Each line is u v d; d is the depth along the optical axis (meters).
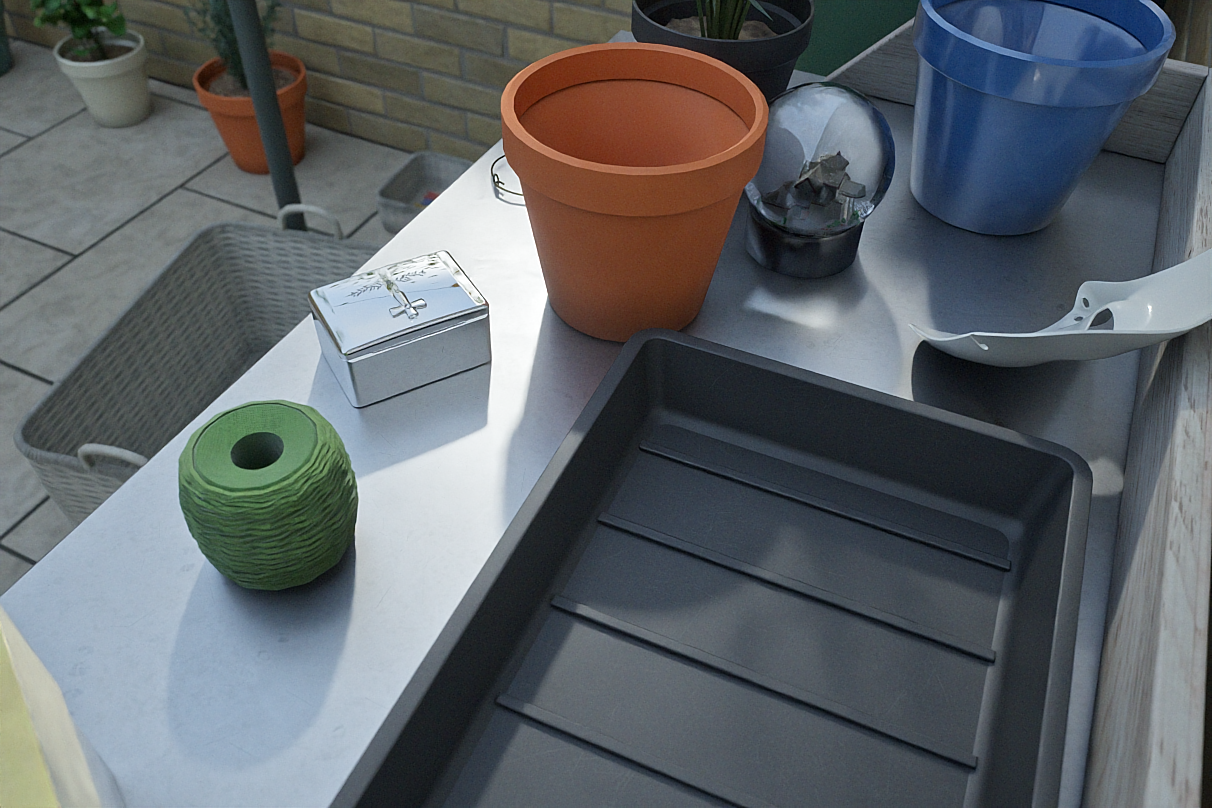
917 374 0.601
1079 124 0.626
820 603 0.478
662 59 0.605
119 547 0.495
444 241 0.686
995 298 0.656
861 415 0.517
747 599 0.479
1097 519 0.524
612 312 0.591
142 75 2.401
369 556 0.495
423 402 0.573
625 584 0.483
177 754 0.420
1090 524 0.521
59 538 1.557
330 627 0.465
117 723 0.429
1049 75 0.595
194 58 2.513
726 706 0.439
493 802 0.405
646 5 0.740
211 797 0.407
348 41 2.257
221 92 2.214
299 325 0.619
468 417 0.565
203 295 1.698
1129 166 0.779
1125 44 0.673
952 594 0.484
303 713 0.434
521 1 1.998
